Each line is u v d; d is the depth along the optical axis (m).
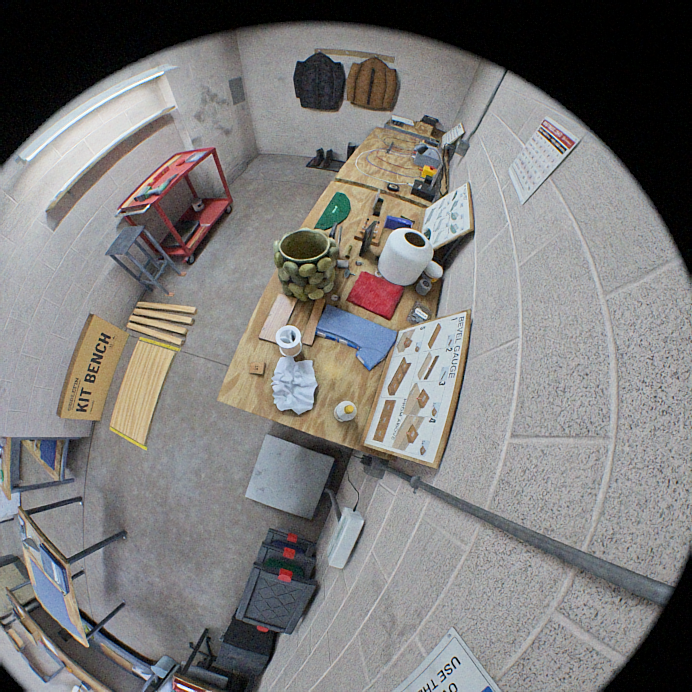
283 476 1.606
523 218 0.299
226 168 1.619
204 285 1.770
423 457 0.547
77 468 1.662
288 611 0.973
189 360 1.729
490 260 0.472
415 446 0.584
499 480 0.314
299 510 1.592
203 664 1.501
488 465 0.356
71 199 0.545
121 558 1.614
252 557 1.641
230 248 1.796
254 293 1.765
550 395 0.246
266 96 0.922
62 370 1.198
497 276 0.436
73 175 0.404
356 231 0.857
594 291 0.149
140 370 1.695
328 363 0.819
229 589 1.618
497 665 0.121
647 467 0.067
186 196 1.538
